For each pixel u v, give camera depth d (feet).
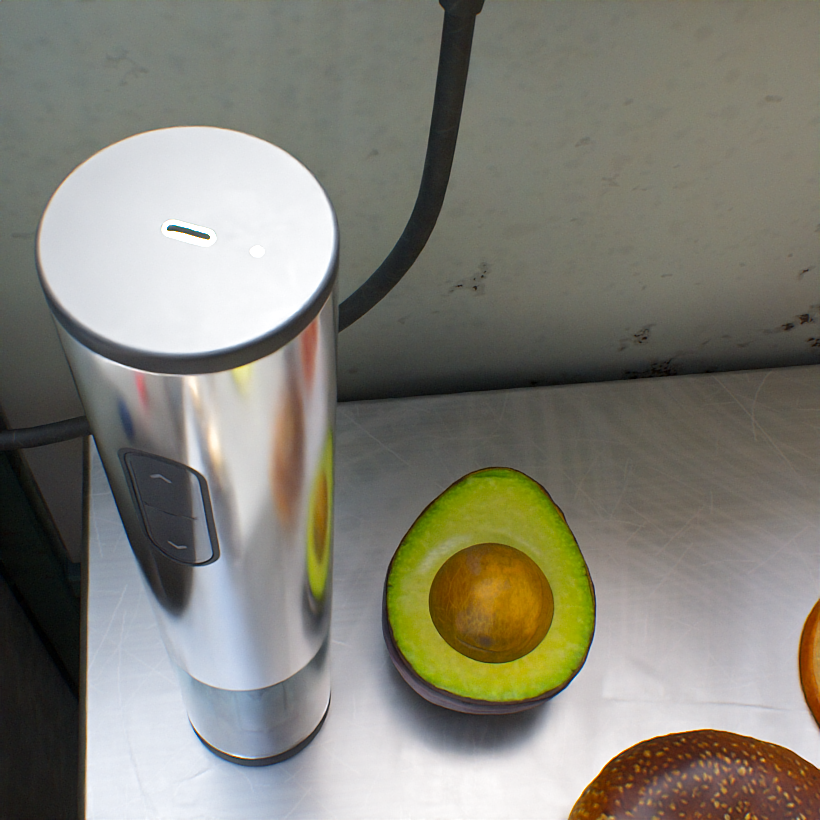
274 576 0.847
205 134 0.663
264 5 1.023
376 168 1.221
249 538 0.776
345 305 1.140
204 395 0.615
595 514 1.466
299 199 0.642
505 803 1.272
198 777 1.266
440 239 1.337
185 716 1.300
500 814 1.266
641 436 1.531
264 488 0.725
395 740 1.301
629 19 1.092
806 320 1.594
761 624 1.402
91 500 1.432
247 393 0.625
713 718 1.337
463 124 1.182
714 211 1.360
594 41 1.110
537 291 1.451
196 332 0.591
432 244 1.343
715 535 1.461
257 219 0.633
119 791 1.253
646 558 1.438
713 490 1.495
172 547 0.790
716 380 1.585
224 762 1.276
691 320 1.555
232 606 0.870
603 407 1.551
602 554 1.437
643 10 1.085
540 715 1.326
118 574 1.383
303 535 0.826
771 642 1.391
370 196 1.258
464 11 0.817
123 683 1.315
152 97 1.097
